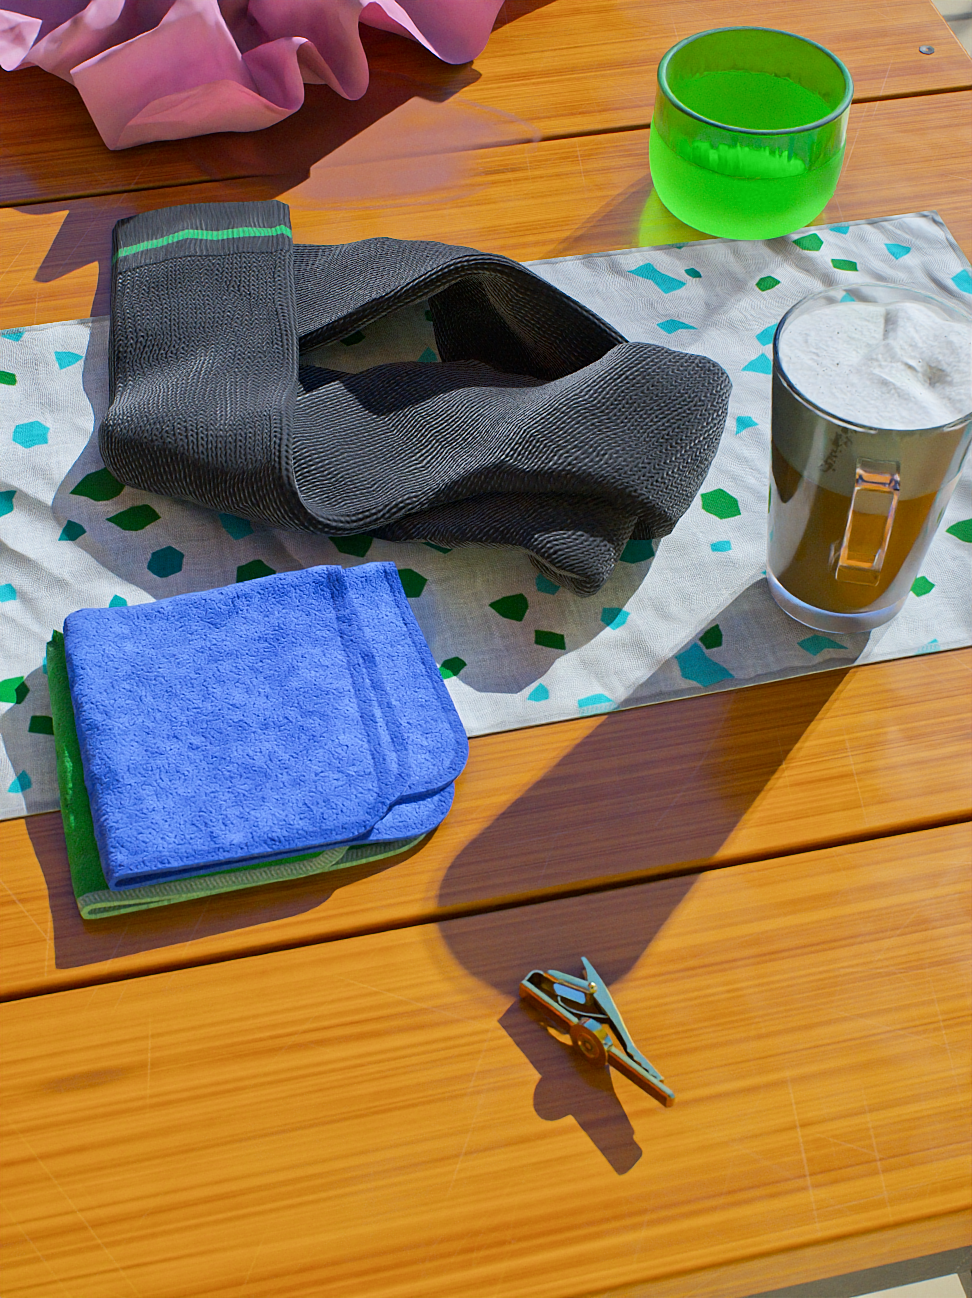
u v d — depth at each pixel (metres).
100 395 0.823
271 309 0.830
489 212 0.908
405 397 0.797
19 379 0.828
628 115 0.959
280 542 0.773
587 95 0.969
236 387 0.792
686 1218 0.601
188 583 0.758
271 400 0.782
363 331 0.852
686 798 0.700
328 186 0.917
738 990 0.652
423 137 0.943
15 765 0.701
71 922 0.662
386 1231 0.596
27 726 0.712
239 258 0.854
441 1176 0.607
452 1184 0.606
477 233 0.898
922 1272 0.644
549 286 0.799
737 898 0.674
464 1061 0.633
